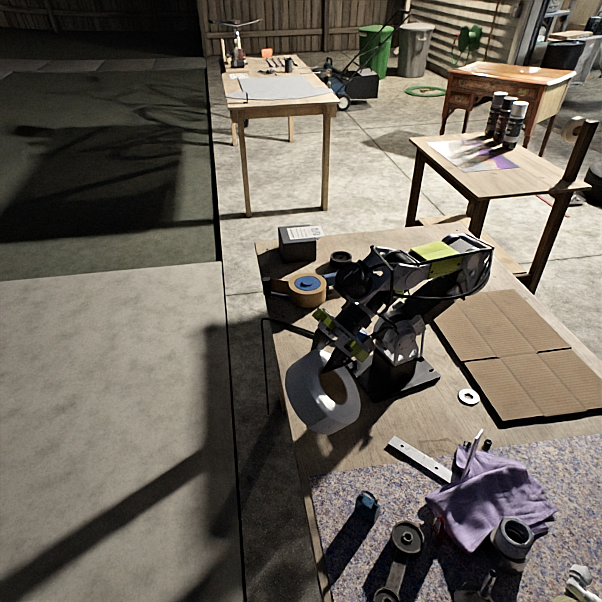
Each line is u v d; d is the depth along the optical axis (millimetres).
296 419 974
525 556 717
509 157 2255
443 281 982
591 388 1027
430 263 878
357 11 9139
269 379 2157
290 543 1560
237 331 2441
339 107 5845
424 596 707
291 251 1449
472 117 5537
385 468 878
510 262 2350
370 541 771
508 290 1326
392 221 3436
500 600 705
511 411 977
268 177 4164
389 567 739
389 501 826
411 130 5189
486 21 6077
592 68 7278
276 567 1501
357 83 5840
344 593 711
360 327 887
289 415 982
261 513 1644
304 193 3873
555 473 869
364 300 850
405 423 963
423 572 733
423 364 1087
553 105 3920
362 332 924
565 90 3931
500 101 2390
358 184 4005
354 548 763
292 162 4458
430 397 1019
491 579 634
